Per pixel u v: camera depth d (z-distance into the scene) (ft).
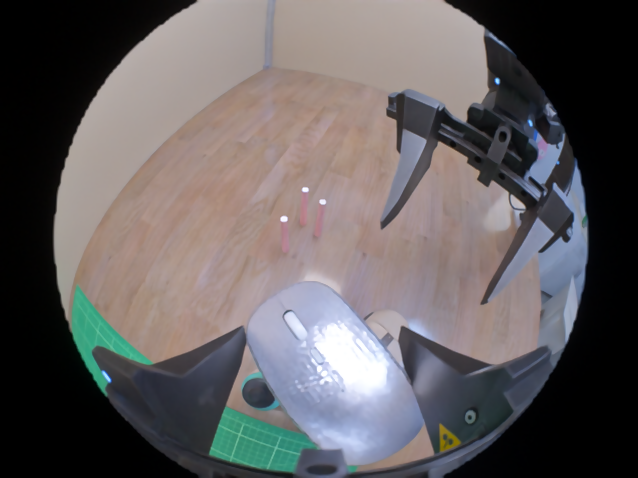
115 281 0.986
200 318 0.985
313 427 0.274
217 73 1.745
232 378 0.311
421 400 0.270
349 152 1.633
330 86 2.205
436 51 1.639
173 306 0.991
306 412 0.284
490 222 1.468
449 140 0.447
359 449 0.254
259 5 1.487
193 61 1.364
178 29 0.906
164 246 1.141
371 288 1.149
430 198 1.497
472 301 1.149
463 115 2.120
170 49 1.026
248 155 1.533
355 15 1.597
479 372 0.179
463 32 1.233
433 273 1.219
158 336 0.900
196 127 1.689
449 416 0.197
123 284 0.990
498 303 1.150
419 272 1.215
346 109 1.957
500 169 0.385
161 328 0.924
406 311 1.101
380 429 0.265
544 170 3.486
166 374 0.175
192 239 1.183
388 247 1.274
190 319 0.974
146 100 1.155
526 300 1.168
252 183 1.409
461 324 1.078
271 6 1.602
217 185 1.381
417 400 0.281
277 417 0.802
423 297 1.145
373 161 1.612
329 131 1.744
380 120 1.923
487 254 1.321
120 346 0.805
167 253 1.123
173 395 0.175
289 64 2.373
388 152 1.688
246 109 1.847
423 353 0.287
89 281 0.935
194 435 0.182
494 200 1.601
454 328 1.066
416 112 0.399
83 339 0.706
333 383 0.300
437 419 0.218
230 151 1.545
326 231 1.286
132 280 1.013
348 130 1.777
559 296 3.231
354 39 1.878
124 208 1.233
